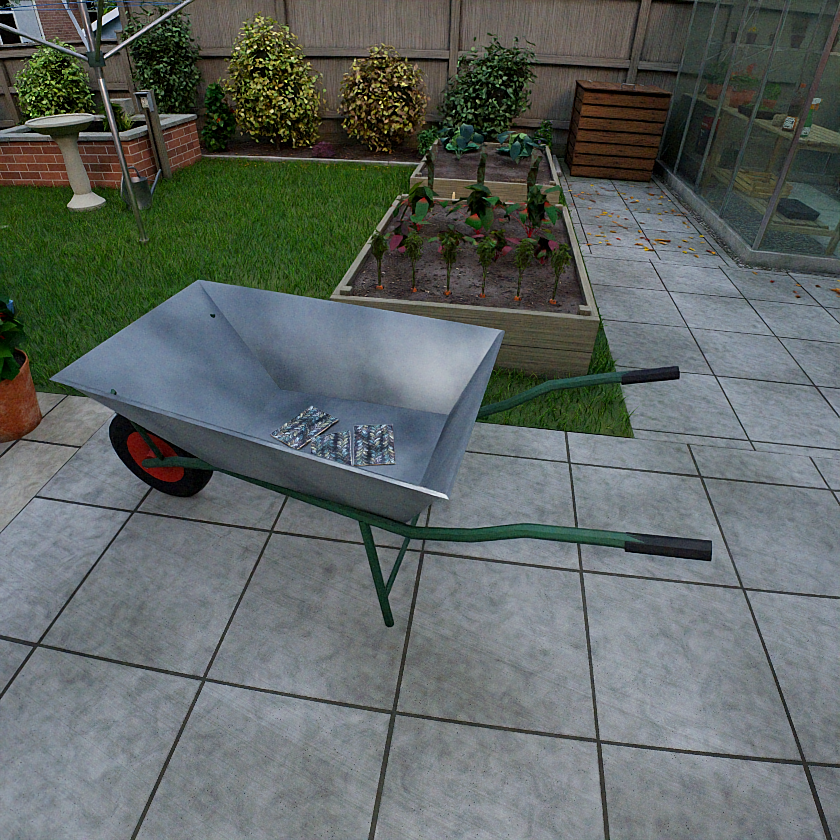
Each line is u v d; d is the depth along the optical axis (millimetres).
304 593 1394
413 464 1276
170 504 1633
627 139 4916
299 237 3588
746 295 3004
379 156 5609
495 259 2593
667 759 1079
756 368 2355
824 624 1331
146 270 3107
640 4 4932
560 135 5801
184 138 5140
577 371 2201
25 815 958
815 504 1680
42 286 2921
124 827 956
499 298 2259
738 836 962
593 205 4391
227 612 1341
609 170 5110
